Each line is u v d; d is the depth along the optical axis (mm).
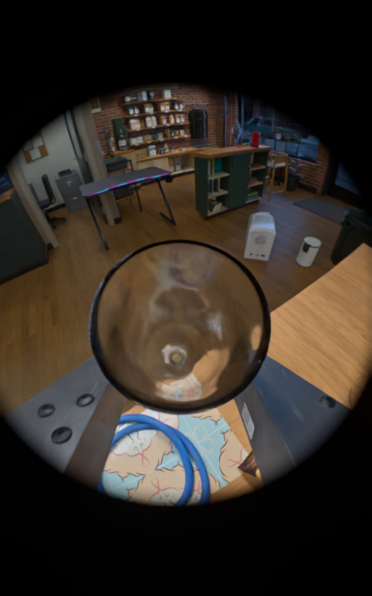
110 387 72
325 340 390
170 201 3481
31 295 2016
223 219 2765
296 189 3499
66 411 55
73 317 1724
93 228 3025
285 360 373
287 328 424
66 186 3368
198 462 295
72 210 3701
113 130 3504
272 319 446
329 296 472
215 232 2522
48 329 1651
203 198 2589
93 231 2945
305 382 66
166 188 4076
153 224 2873
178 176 4679
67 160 3529
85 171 2575
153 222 2922
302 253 1819
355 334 386
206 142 4736
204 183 2418
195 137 4258
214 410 366
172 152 4263
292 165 3428
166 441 335
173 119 3879
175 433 326
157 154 4265
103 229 2949
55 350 1490
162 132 4083
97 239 2736
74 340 1544
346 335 389
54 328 1653
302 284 1719
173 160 4489
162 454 320
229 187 2579
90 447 51
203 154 2166
